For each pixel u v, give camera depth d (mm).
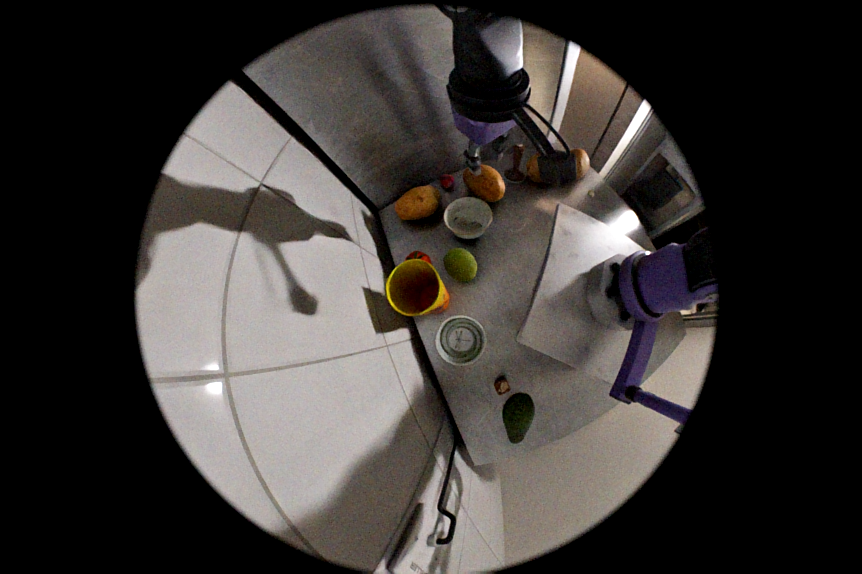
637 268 114
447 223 297
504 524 158
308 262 148
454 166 369
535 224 289
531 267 279
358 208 352
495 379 261
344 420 103
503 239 306
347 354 151
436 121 233
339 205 263
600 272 185
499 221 315
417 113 206
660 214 476
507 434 219
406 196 311
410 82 141
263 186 101
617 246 202
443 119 230
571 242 243
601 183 238
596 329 200
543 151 73
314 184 199
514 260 292
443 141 286
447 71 127
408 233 377
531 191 302
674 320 119
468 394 269
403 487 96
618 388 109
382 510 61
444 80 145
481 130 90
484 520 131
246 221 81
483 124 83
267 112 91
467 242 328
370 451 102
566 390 210
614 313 161
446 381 287
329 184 248
